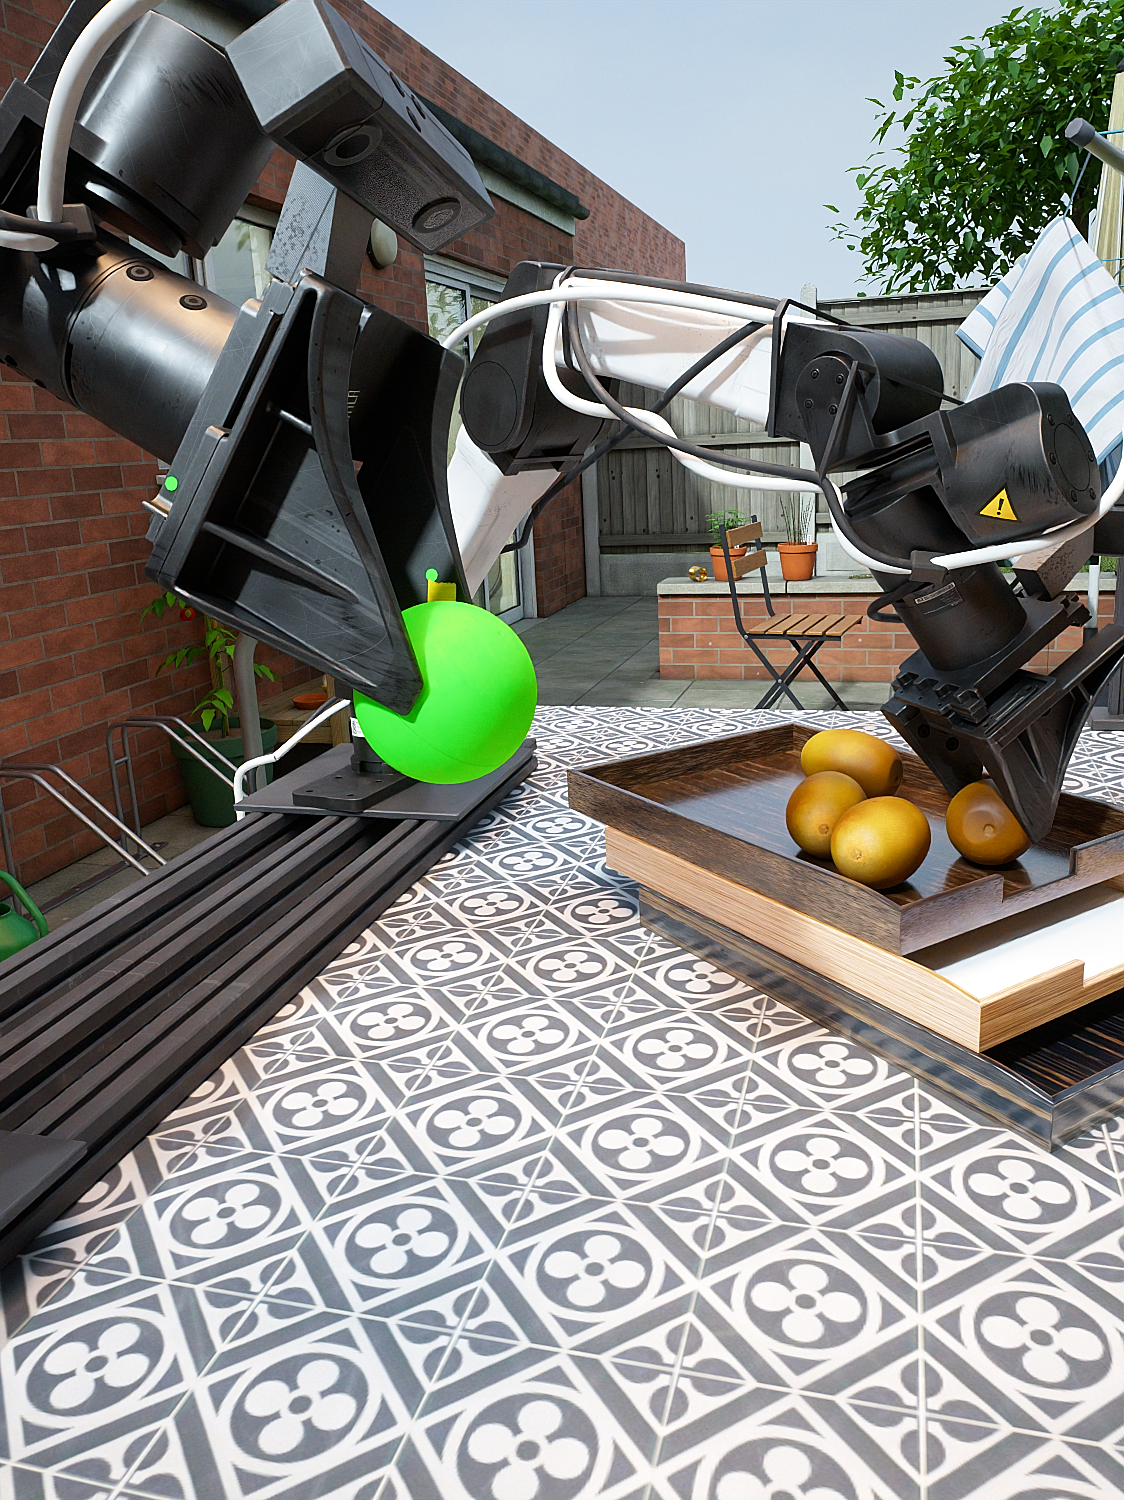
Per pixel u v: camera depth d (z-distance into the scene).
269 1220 0.490
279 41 0.306
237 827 0.910
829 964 0.617
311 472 0.344
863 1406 0.383
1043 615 0.623
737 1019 0.638
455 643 0.357
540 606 7.668
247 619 0.347
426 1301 0.439
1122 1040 0.586
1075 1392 0.384
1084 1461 0.359
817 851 0.679
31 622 3.228
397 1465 0.369
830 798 0.673
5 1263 0.467
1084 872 0.646
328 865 0.872
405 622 0.365
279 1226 0.486
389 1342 0.420
